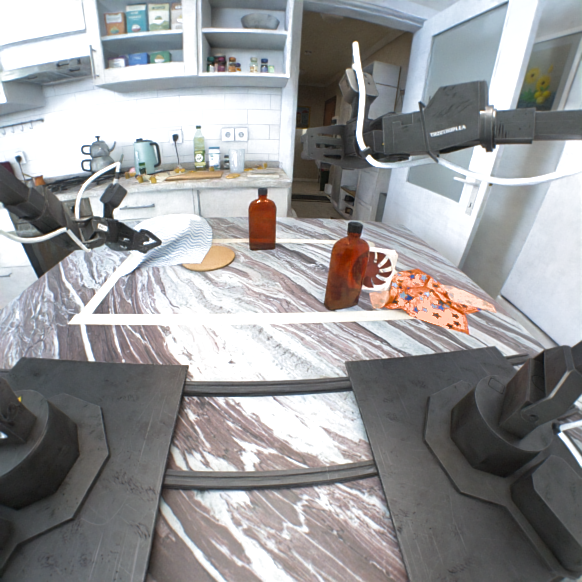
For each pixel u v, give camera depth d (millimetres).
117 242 474
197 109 1374
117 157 1452
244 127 1485
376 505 267
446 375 421
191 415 363
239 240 944
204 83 1221
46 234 327
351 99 292
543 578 160
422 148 228
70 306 554
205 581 189
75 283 645
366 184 2752
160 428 313
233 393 396
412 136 230
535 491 202
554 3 731
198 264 748
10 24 695
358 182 2965
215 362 458
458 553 196
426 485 264
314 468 293
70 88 1133
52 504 197
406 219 1731
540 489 202
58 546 172
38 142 1264
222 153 1566
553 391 193
